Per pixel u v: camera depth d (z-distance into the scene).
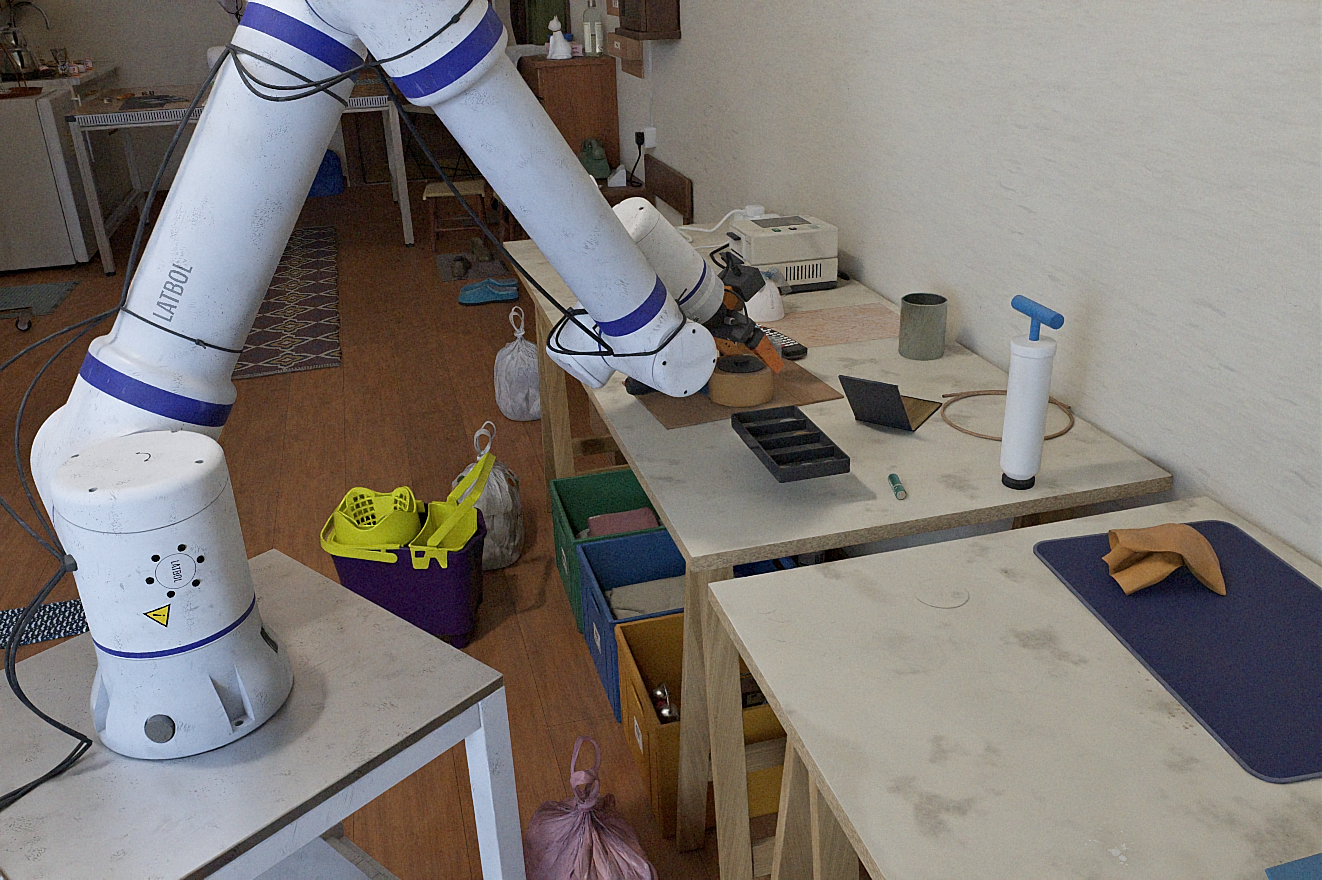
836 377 1.803
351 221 6.482
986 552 1.272
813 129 2.468
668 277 1.523
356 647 1.249
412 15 1.049
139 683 1.065
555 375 2.652
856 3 2.175
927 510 1.371
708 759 1.746
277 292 5.110
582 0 4.640
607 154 4.334
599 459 3.330
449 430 3.566
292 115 1.143
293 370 4.114
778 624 1.149
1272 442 1.287
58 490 1.003
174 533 1.019
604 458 3.335
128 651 1.051
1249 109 1.251
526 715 2.216
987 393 1.711
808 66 2.447
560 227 1.240
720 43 3.001
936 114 1.935
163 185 7.169
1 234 5.446
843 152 2.331
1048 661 1.076
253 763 1.071
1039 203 1.673
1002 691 1.035
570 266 1.281
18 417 1.066
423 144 1.172
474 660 1.220
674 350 1.373
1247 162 1.265
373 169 7.491
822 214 2.485
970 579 1.219
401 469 3.304
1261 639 1.093
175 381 1.148
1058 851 0.850
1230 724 0.976
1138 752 0.951
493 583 2.688
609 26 4.231
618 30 3.519
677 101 3.478
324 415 3.715
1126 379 1.531
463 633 2.414
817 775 0.952
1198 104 1.327
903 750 0.963
